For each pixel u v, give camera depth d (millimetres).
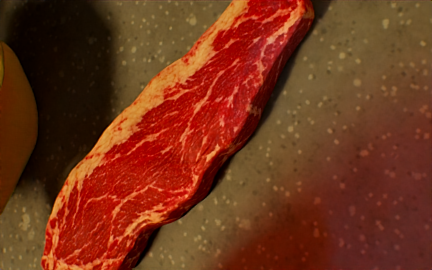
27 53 251
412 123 169
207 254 196
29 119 237
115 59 227
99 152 212
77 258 210
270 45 185
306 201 182
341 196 177
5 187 227
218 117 188
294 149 186
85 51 235
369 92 177
